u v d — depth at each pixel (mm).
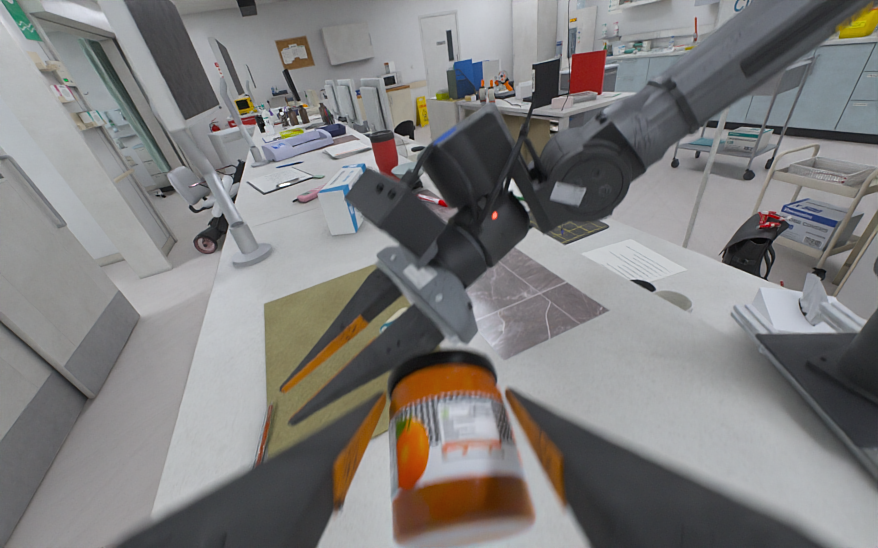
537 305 545
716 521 68
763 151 2981
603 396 396
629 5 5033
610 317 499
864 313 1501
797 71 2688
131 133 6120
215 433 439
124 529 1368
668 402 378
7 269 1761
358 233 890
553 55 6965
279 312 639
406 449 153
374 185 236
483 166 260
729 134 3081
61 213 3421
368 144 1842
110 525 1390
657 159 240
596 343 463
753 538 62
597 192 245
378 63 7134
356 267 742
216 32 5943
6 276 1742
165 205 5539
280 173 1582
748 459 320
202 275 3178
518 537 298
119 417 1871
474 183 264
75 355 1978
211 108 760
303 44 6483
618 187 241
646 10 5143
